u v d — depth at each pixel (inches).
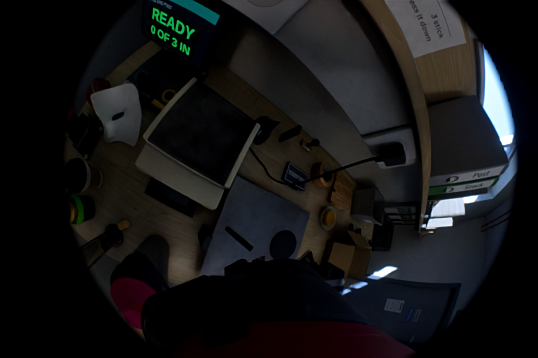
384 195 39.14
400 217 52.71
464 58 3.93
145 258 3.55
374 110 6.49
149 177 9.34
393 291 48.49
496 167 3.19
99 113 4.67
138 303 2.05
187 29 5.82
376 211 34.90
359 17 2.94
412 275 43.63
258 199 14.92
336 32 3.81
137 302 2.04
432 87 8.71
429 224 22.48
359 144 23.57
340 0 2.58
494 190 13.62
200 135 9.07
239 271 5.13
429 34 4.79
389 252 61.52
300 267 3.51
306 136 24.35
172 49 7.40
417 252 48.92
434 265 37.24
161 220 9.47
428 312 24.35
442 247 38.81
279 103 21.07
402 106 5.48
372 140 8.04
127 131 7.56
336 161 29.69
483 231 20.94
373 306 50.20
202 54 8.06
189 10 4.40
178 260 9.53
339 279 4.70
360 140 22.60
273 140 19.63
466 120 6.22
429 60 6.76
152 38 5.87
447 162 7.34
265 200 15.46
